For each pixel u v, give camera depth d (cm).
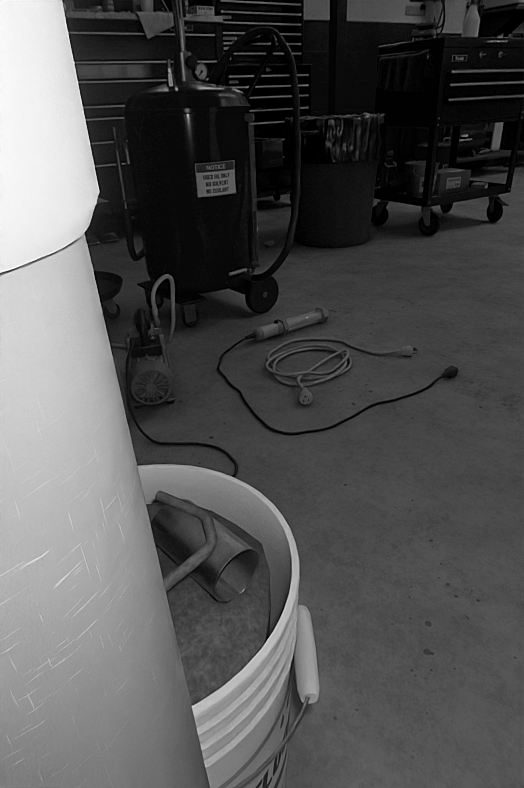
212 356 170.9
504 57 277.0
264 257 275.8
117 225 365.5
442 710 70.2
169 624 13.0
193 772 14.7
